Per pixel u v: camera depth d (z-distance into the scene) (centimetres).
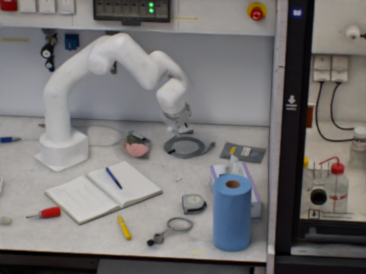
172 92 333.7
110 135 370.6
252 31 338.4
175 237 319.2
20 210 331.1
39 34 364.7
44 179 346.3
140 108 376.3
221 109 374.0
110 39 330.3
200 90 370.8
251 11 331.6
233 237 310.2
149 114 377.2
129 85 372.0
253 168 352.5
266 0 332.8
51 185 343.3
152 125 376.6
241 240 311.7
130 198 333.7
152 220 326.7
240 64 364.6
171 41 362.3
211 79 368.4
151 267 324.7
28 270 431.8
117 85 372.4
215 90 370.4
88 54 346.5
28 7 339.3
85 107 377.8
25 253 314.2
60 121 346.2
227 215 306.6
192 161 356.1
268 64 363.8
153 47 363.9
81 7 338.8
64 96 342.8
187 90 336.9
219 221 309.1
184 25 339.2
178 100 335.3
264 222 326.0
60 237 319.0
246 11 335.1
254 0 333.1
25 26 343.8
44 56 355.3
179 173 349.7
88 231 321.7
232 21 337.2
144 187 339.9
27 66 371.3
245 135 370.9
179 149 362.7
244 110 373.5
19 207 332.5
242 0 333.4
